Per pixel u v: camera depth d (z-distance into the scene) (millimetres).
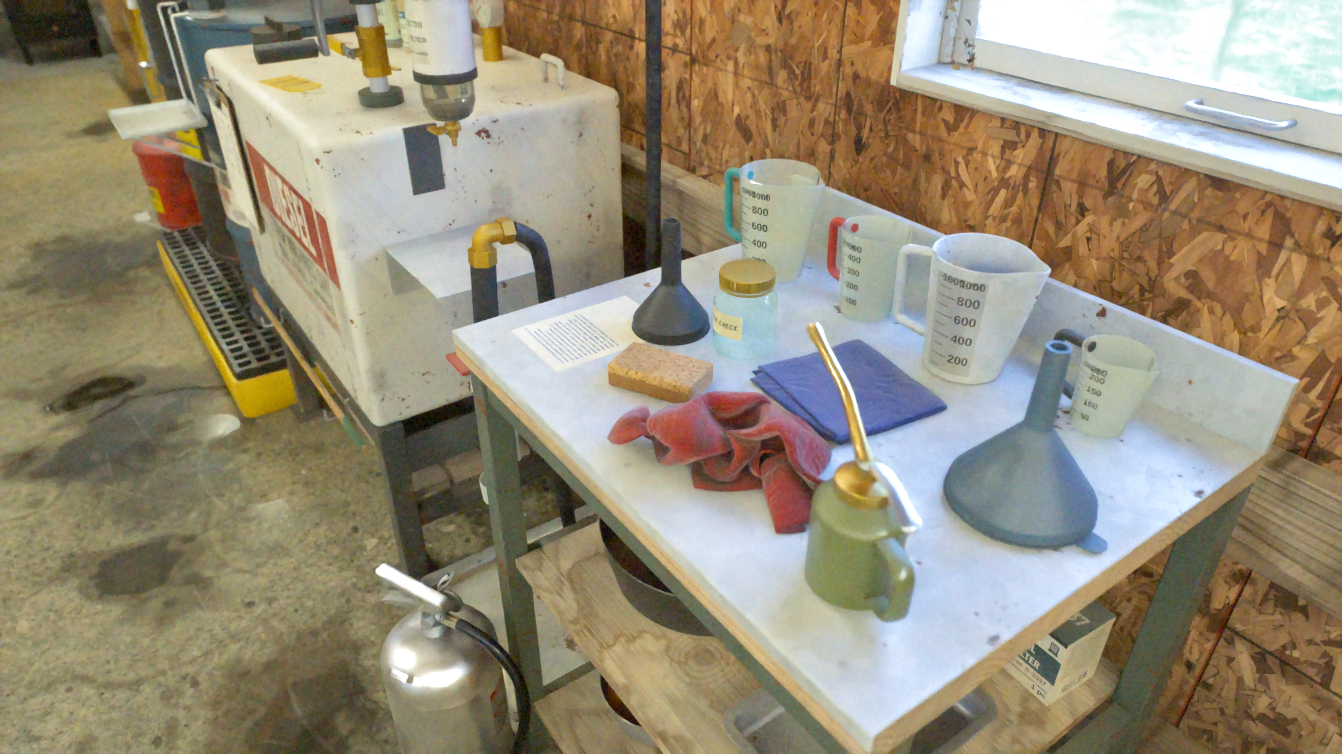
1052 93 1245
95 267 3388
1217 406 968
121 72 5957
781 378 1060
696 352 1126
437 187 1609
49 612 1922
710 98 1761
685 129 1860
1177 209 1085
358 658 1817
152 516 2185
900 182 1429
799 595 775
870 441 966
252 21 2240
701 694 1157
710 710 1137
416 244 1606
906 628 744
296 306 2059
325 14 2318
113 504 2223
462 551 2080
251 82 1793
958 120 1303
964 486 860
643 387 1036
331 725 1683
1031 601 769
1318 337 1001
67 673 1785
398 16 2027
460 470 2011
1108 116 1150
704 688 1165
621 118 2051
